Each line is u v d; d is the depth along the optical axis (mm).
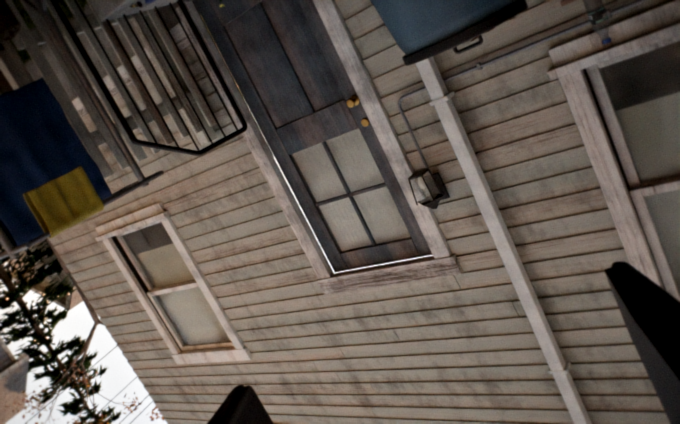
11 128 2707
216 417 89
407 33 2323
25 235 2695
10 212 2671
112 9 3149
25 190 2735
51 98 2919
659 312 64
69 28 3036
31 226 2731
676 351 58
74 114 3222
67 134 2944
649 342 62
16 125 2724
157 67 3874
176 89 3766
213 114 3640
